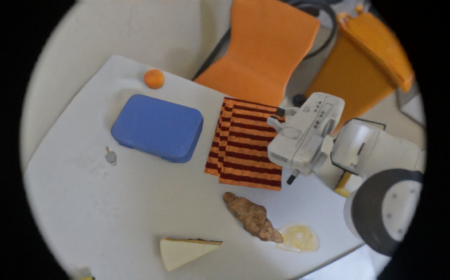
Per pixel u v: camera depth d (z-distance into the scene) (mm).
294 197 430
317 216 413
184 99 534
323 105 353
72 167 445
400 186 155
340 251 381
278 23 701
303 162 281
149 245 382
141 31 708
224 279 359
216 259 375
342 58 874
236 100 526
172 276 359
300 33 675
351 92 947
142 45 751
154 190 430
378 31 734
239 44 882
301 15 631
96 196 419
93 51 549
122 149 469
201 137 487
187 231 396
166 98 534
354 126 228
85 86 551
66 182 429
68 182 429
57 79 470
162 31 829
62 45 436
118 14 568
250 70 924
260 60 874
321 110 348
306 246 386
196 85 555
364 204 176
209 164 450
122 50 663
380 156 240
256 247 386
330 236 394
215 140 476
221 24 1425
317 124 326
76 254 362
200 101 532
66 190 420
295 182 444
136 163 455
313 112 345
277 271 366
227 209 417
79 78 543
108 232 388
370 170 253
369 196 175
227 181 425
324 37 1769
